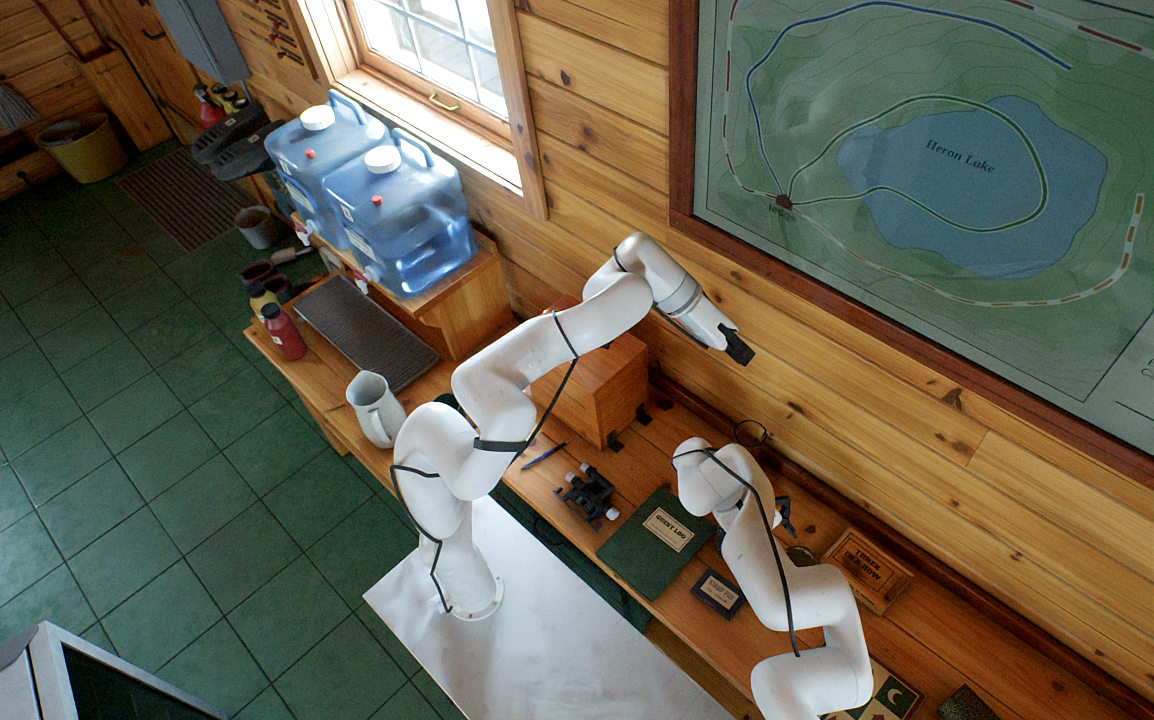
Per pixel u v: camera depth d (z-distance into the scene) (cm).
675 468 133.7
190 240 374.2
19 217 399.6
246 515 269.3
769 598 101.3
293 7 200.6
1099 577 117.7
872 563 147.8
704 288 147.3
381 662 231.4
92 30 399.8
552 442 177.4
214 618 245.0
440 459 110.2
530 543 162.8
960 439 121.2
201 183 405.5
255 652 236.6
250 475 280.3
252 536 263.5
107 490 281.2
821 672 98.8
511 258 204.5
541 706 141.0
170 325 335.9
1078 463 106.6
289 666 232.9
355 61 216.8
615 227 156.8
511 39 138.7
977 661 138.2
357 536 260.3
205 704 213.6
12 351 333.8
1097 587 119.4
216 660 235.9
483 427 105.0
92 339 334.5
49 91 400.0
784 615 100.3
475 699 142.7
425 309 192.4
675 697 140.0
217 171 245.5
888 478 142.1
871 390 129.8
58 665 153.7
